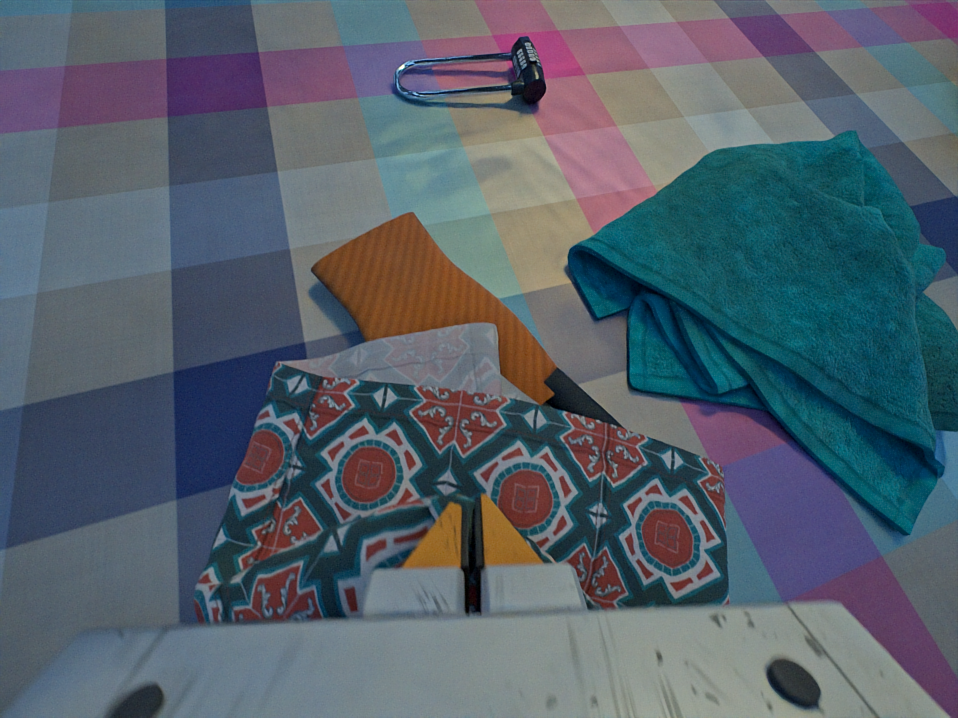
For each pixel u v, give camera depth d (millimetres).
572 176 306
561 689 55
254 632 62
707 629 63
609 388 237
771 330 241
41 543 178
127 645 61
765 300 249
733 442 232
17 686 158
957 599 209
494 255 268
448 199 284
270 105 303
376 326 221
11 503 183
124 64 304
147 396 208
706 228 261
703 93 368
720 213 263
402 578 81
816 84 394
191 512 189
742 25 425
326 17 355
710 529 195
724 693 54
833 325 237
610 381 239
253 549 182
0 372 205
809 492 224
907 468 232
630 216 269
